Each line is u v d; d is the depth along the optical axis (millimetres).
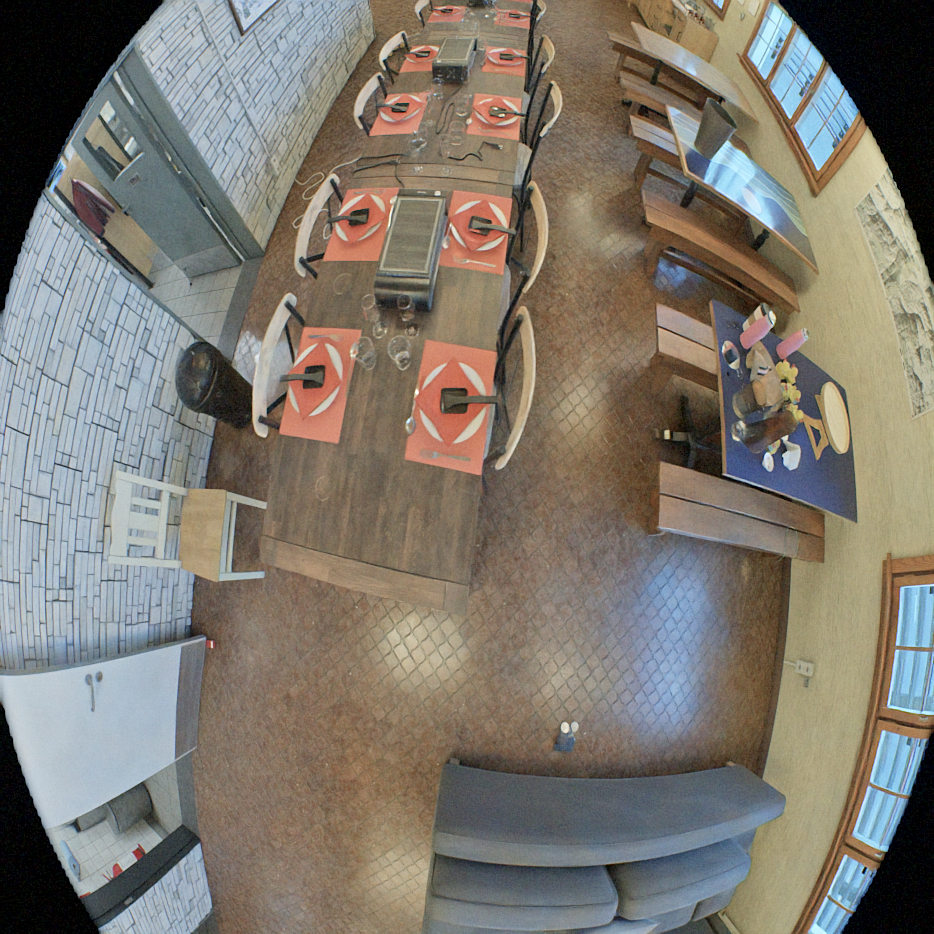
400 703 1756
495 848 1115
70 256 508
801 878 803
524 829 1196
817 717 1196
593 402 1930
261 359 1081
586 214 2098
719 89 1503
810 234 1306
